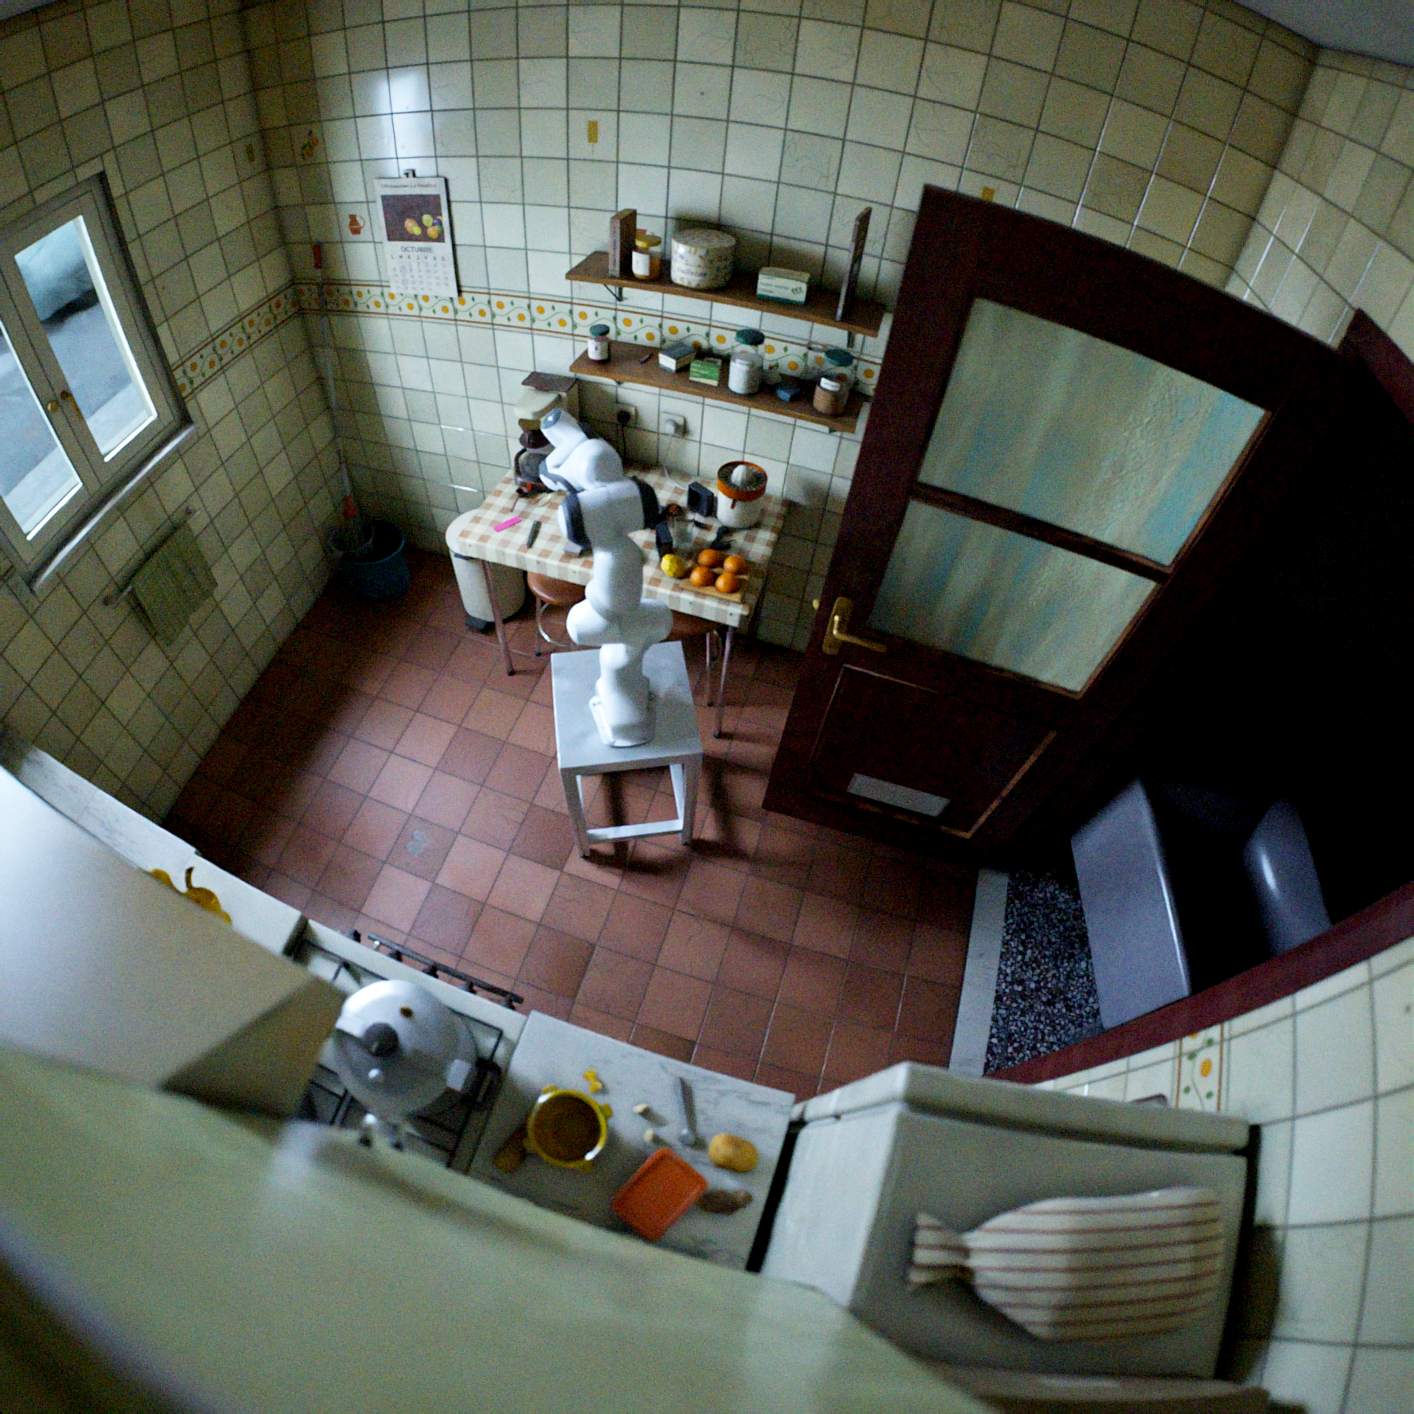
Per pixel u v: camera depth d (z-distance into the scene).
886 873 2.438
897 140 1.392
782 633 2.929
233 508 2.276
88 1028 0.351
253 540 2.440
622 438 2.386
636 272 1.711
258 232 1.864
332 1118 1.105
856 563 1.559
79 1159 0.162
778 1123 1.188
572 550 2.125
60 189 1.087
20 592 1.451
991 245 0.945
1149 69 1.034
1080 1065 1.269
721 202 1.650
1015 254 0.942
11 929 0.391
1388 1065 0.528
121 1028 0.370
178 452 1.926
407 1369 0.151
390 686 2.729
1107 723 1.690
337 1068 1.002
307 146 1.683
